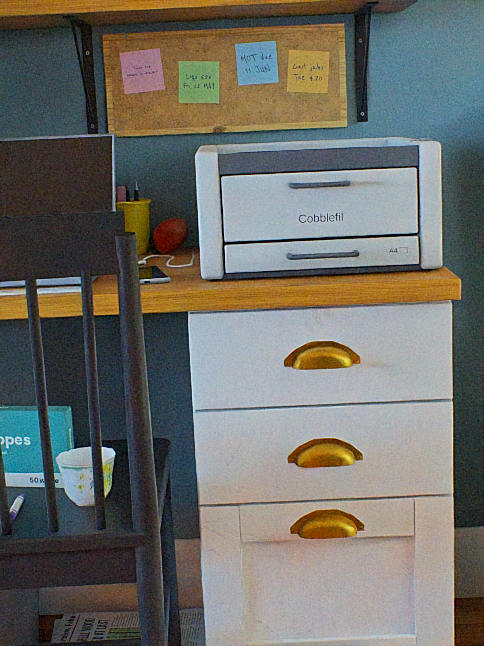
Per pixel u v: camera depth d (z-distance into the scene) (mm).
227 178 1622
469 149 2086
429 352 1631
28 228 1311
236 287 1595
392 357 1633
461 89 2065
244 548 1698
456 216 2110
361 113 2069
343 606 1716
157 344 2157
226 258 1642
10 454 1632
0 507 1433
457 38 2048
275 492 1672
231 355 1633
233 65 2049
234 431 1654
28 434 1619
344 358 1611
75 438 2193
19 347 2159
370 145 1913
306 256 1618
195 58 2047
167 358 2162
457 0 2035
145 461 1411
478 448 2195
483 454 2198
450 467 1664
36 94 2068
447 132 2080
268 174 1624
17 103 2071
